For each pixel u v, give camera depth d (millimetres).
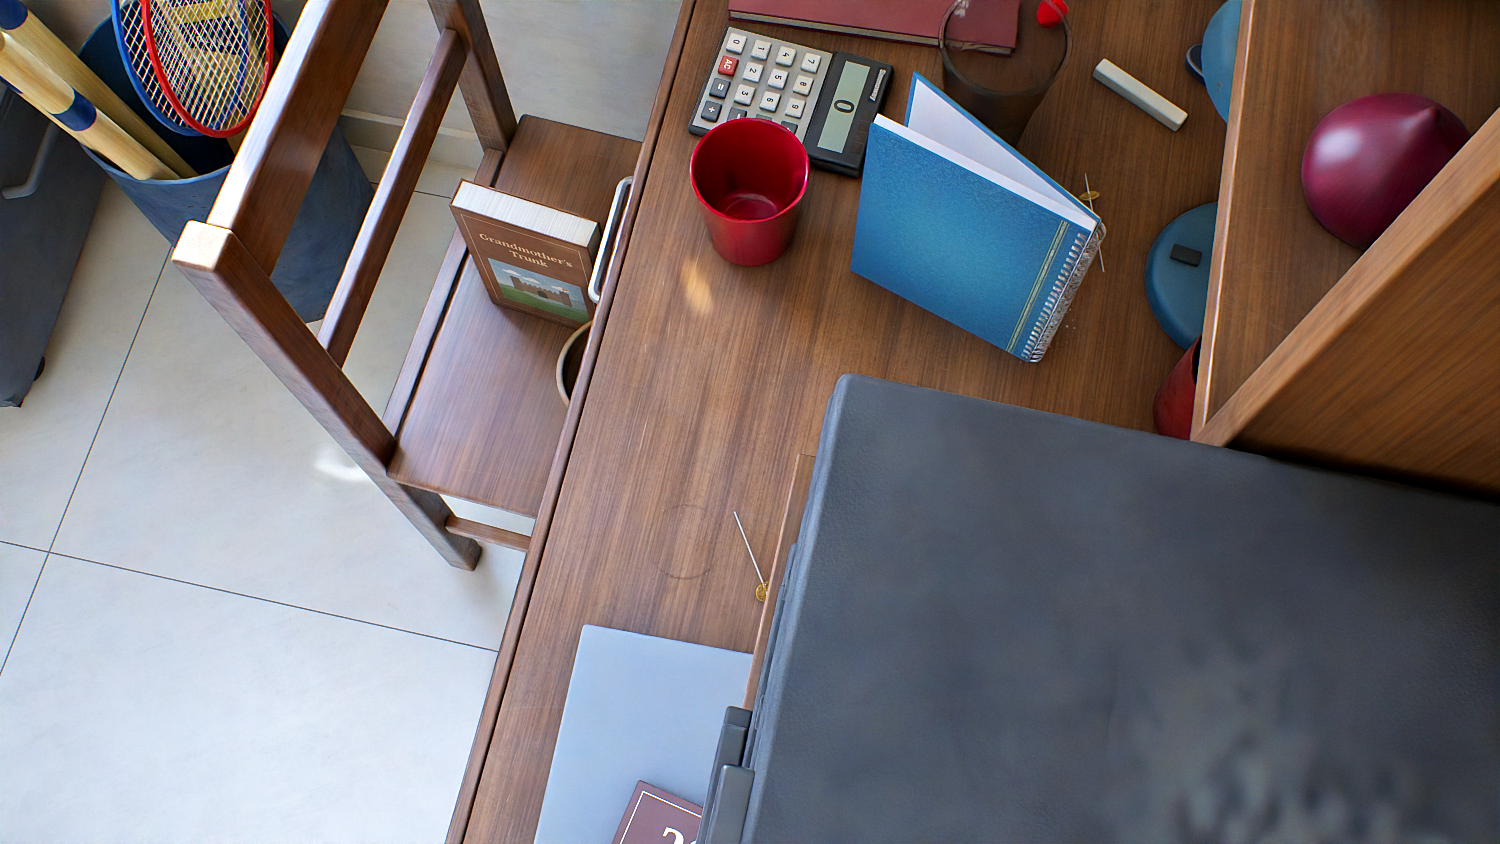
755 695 603
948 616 440
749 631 964
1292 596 442
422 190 1930
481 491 1315
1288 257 539
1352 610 440
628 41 1580
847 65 1099
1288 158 554
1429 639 437
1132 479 455
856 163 1070
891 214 946
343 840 1638
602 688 927
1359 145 504
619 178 1427
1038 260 893
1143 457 458
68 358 1848
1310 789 422
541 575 978
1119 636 438
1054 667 435
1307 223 544
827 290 1052
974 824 419
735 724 565
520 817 923
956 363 1031
